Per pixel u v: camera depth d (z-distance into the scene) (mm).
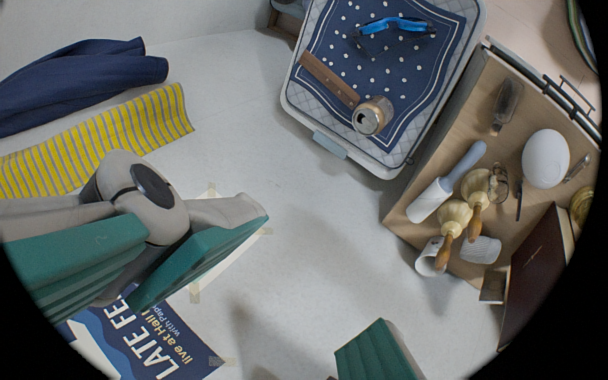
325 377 301
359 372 57
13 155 408
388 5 501
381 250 555
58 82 501
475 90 398
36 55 619
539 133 304
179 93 669
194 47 1117
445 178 452
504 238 414
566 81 514
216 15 1232
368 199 680
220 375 272
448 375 293
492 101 383
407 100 544
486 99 389
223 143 705
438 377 293
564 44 690
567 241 238
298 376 298
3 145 417
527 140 353
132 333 280
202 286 397
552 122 312
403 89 542
